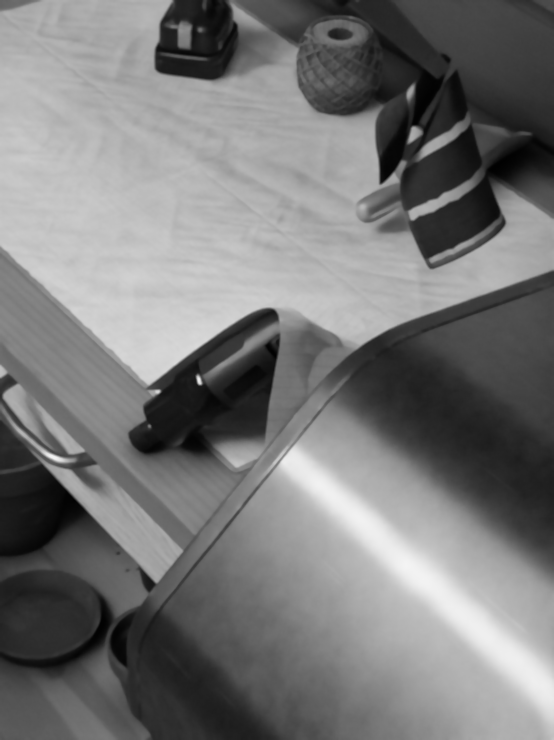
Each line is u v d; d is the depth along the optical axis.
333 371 1.030
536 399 0.998
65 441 1.536
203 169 1.627
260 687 0.975
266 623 0.988
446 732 0.911
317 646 0.967
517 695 0.899
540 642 0.903
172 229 1.556
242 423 1.362
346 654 0.956
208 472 1.320
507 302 1.074
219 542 1.024
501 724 0.898
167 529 1.304
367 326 1.454
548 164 1.648
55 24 1.832
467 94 1.727
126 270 1.508
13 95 1.724
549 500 0.939
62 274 1.503
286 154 1.650
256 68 1.771
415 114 1.319
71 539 2.248
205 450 1.339
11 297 1.479
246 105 1.717
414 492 0.972
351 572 0.973
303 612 0.979
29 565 2.212
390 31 1.218
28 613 2.144
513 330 1.051
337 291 1.491
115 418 1.365
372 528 0.977
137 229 1.555
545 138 1.658
